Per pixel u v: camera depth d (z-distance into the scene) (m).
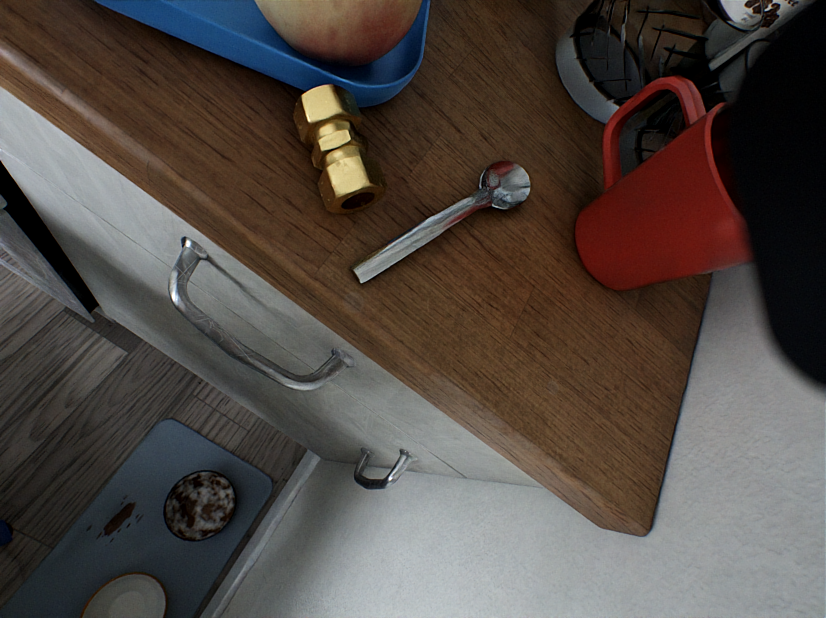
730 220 0.205
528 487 0.372
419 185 0.249
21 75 0.185
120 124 0.190
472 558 0.372
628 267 0.262
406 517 0.505
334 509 0.706
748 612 0.203
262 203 0.208
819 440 0.223
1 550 0.800
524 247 0.271
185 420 0.967
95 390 0.912
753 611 0.202
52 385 0.885
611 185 0.275
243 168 0.208
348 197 0.204
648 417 0.280
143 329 0.737
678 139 0.227
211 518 0.929
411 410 0.360
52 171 0.332
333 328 0.237
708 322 0.328
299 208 0.215
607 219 0.261
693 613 0.219
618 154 0.286
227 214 0.200
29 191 0.408
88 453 0.882
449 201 0.255
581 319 0.277
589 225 0.275
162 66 0.204
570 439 0.250
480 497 0.417
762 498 0.227
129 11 0.192
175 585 0.887
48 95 0.187
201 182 0.198
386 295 0.223
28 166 0.351
